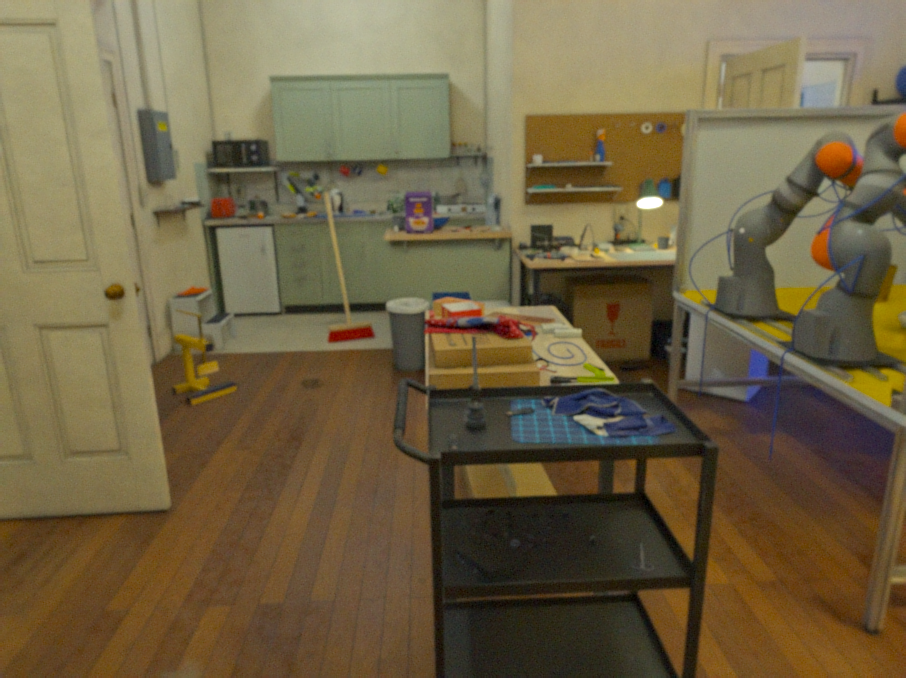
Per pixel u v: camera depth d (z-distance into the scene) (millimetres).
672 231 4555
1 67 2229
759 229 2669
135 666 1886
